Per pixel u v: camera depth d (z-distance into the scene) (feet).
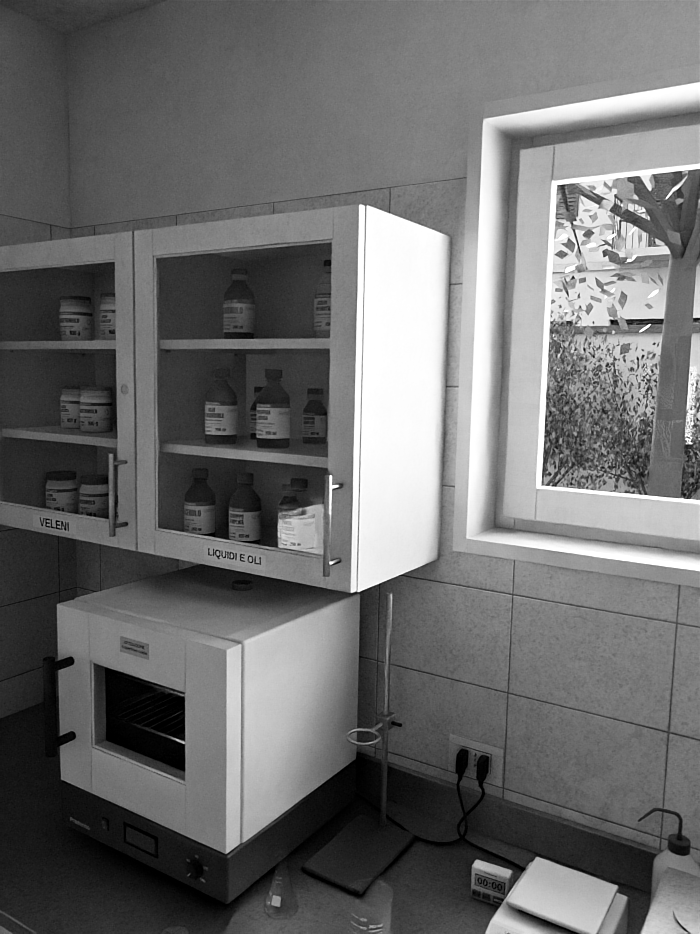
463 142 4.908
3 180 6.392
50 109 6.702
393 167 5.187
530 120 4.799
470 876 4.743
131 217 6.539
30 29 6.483
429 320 4.826
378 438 4.418
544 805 5.001
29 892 4.511
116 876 4.671
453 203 4.967
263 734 4.511
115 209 6.633
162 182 6.315
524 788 5.065
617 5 4.351
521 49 4.660
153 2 6.156
